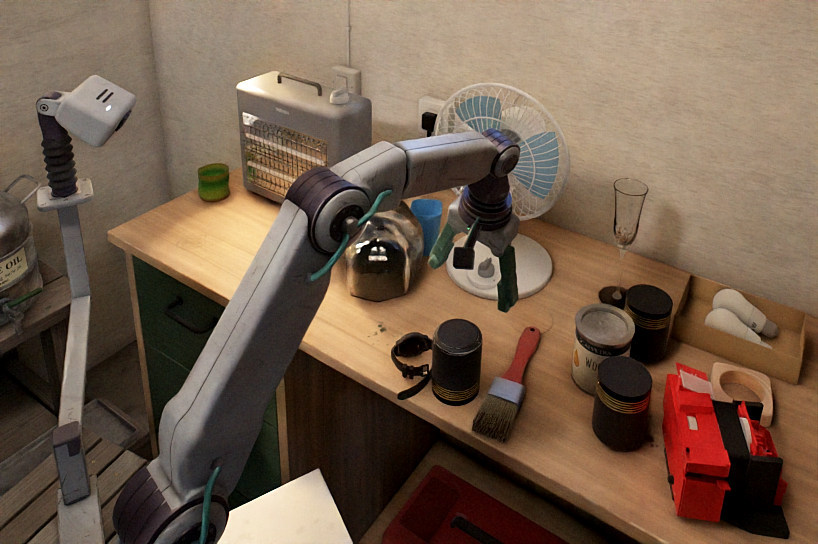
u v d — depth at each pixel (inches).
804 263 47.33
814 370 42.75
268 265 23.60
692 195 50.50
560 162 55.93
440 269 51.03
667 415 36.47
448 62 59.55
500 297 34.89
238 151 78.99
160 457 23.44
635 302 42.36
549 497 65.42
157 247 52.18
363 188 25.02
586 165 54.69
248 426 23.69
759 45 45.37
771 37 44.85
